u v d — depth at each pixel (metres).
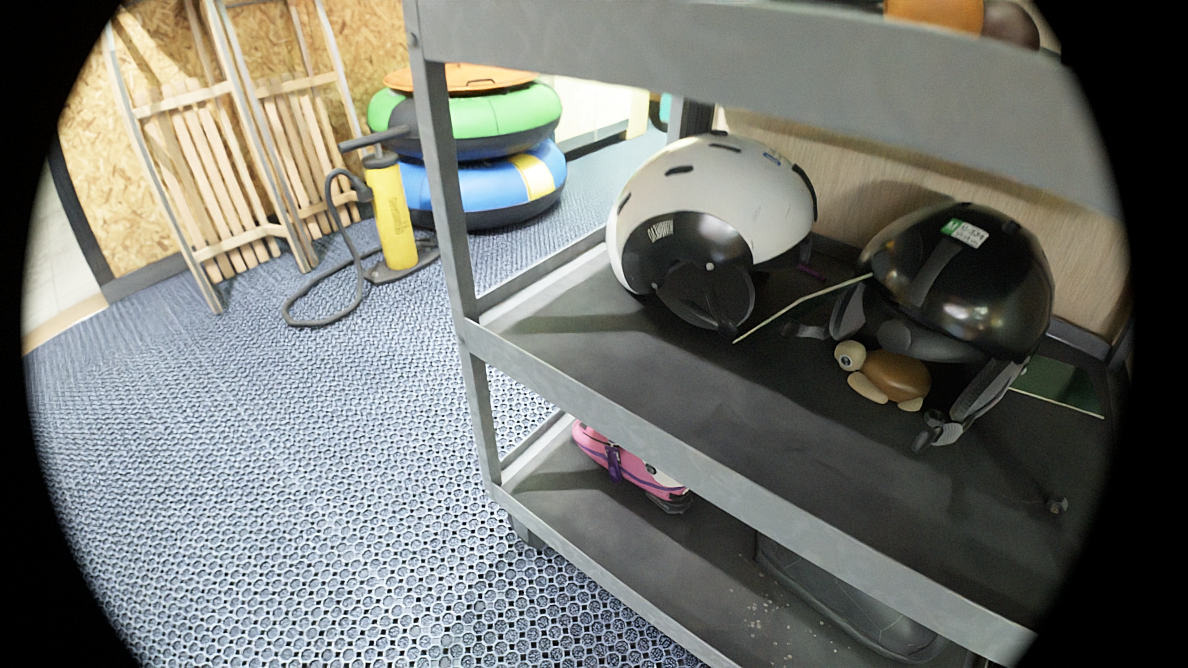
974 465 0.450
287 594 0.855
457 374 1.357
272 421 1.195
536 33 0.334
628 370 0.564
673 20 0.270
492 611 0.853
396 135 1.562
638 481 0.791
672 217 0.558
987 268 0.410
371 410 1.249
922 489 0.431
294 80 1.767
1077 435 0.472
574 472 0.860
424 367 1.379
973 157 0.208
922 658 0.560
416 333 1.494
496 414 1.239
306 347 1.433
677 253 0.571
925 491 0.429
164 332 1.483
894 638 0.570
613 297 0.686
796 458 0.464
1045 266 0.421
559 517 0.790
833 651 0.614
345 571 0.901
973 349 0.443
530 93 1.880
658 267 0.594
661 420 0.503
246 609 0.824
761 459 0.464
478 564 0.925
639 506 0.807
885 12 0.304
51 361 1.349
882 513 0.413
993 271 0.407
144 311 1.582
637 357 0.583
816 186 0.801
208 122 1.561
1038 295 0.409
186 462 1.084
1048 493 0.416
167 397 1.254
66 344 1.421
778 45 0.242
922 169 0.683
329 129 1.932
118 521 0.932
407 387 1.306
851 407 0.518
